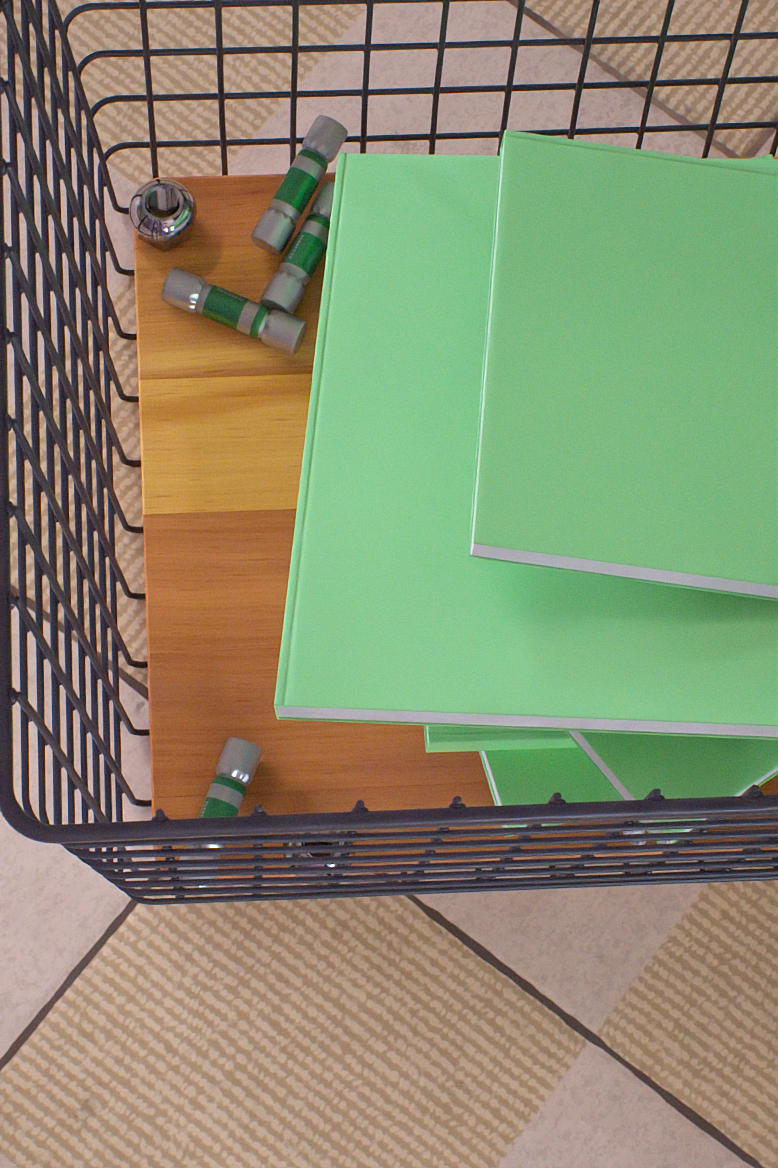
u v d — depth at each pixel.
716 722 0.816
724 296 0.882
